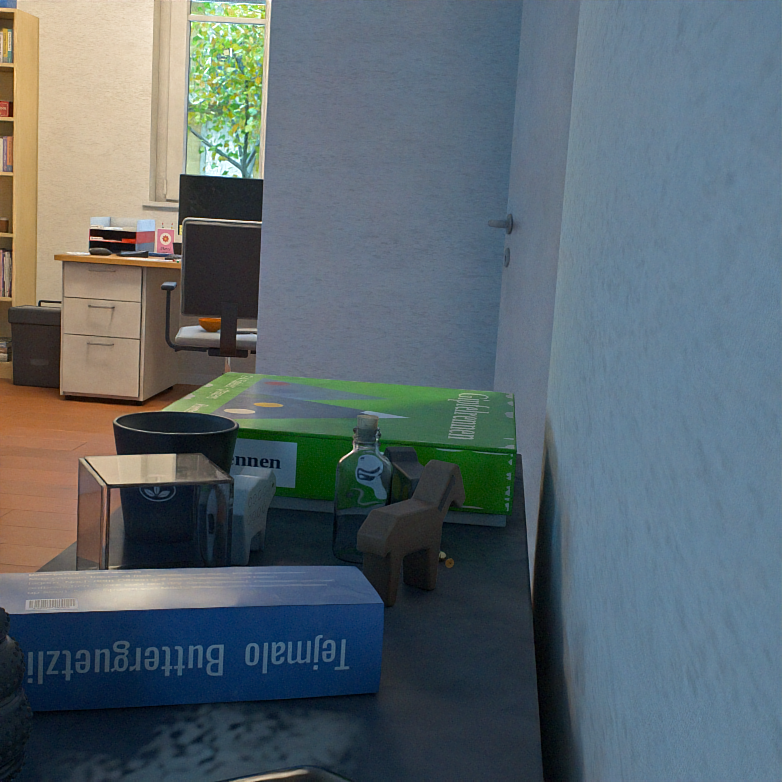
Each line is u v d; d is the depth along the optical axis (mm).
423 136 3347
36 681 559
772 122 258
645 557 403
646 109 504
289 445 948
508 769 536
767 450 239
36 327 6388
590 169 822
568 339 925
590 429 661
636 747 392
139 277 5934
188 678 578
